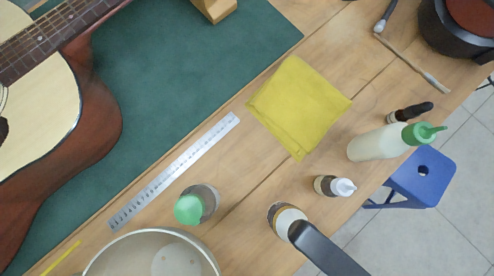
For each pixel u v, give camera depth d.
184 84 0.414
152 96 0.410
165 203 0.378
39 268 0.360
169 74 0.418
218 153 0.394
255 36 0.431
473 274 1.135
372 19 0.442
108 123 0.353
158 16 0.441
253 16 0.440
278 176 0.386
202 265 0.352
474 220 1.183
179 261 0.357
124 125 0.400
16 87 0.295
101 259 0.269
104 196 0.377
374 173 0.386
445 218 1.186
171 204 0.378
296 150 0.389
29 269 0.360
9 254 0.346
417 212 1.192
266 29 0.434
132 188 0.383
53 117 0.287
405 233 1.173
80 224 0.369
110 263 0.291
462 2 0.357
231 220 0.373
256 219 0.373
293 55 0.414
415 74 0.420
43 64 0.301
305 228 0.191
